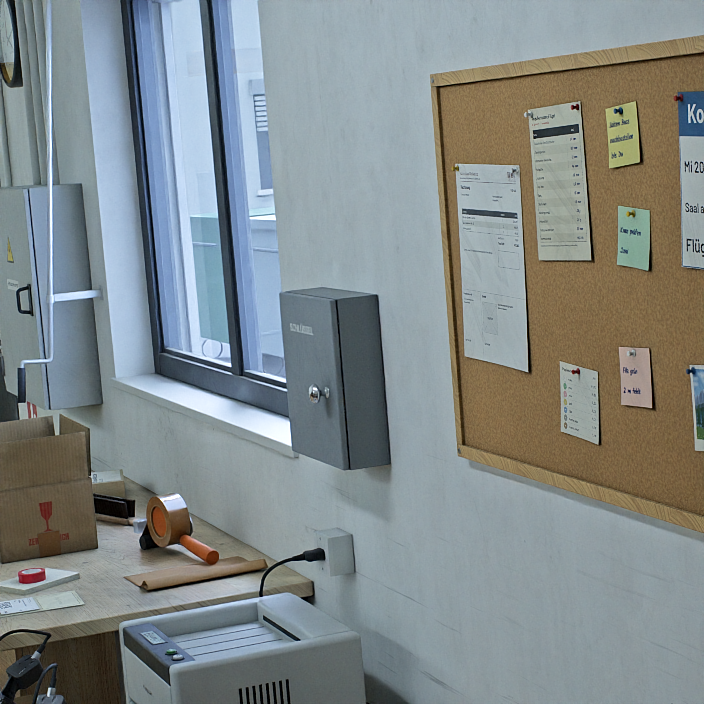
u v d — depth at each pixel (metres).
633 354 2.319
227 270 4.264
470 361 2.783
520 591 2.743
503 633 2.817
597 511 2.489
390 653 3.271
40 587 3.705
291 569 3.714
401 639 3.214
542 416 2.582
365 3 3.027
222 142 4.207
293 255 3.497
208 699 3.014
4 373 5.505
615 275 2.345
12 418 7.287
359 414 3.130
